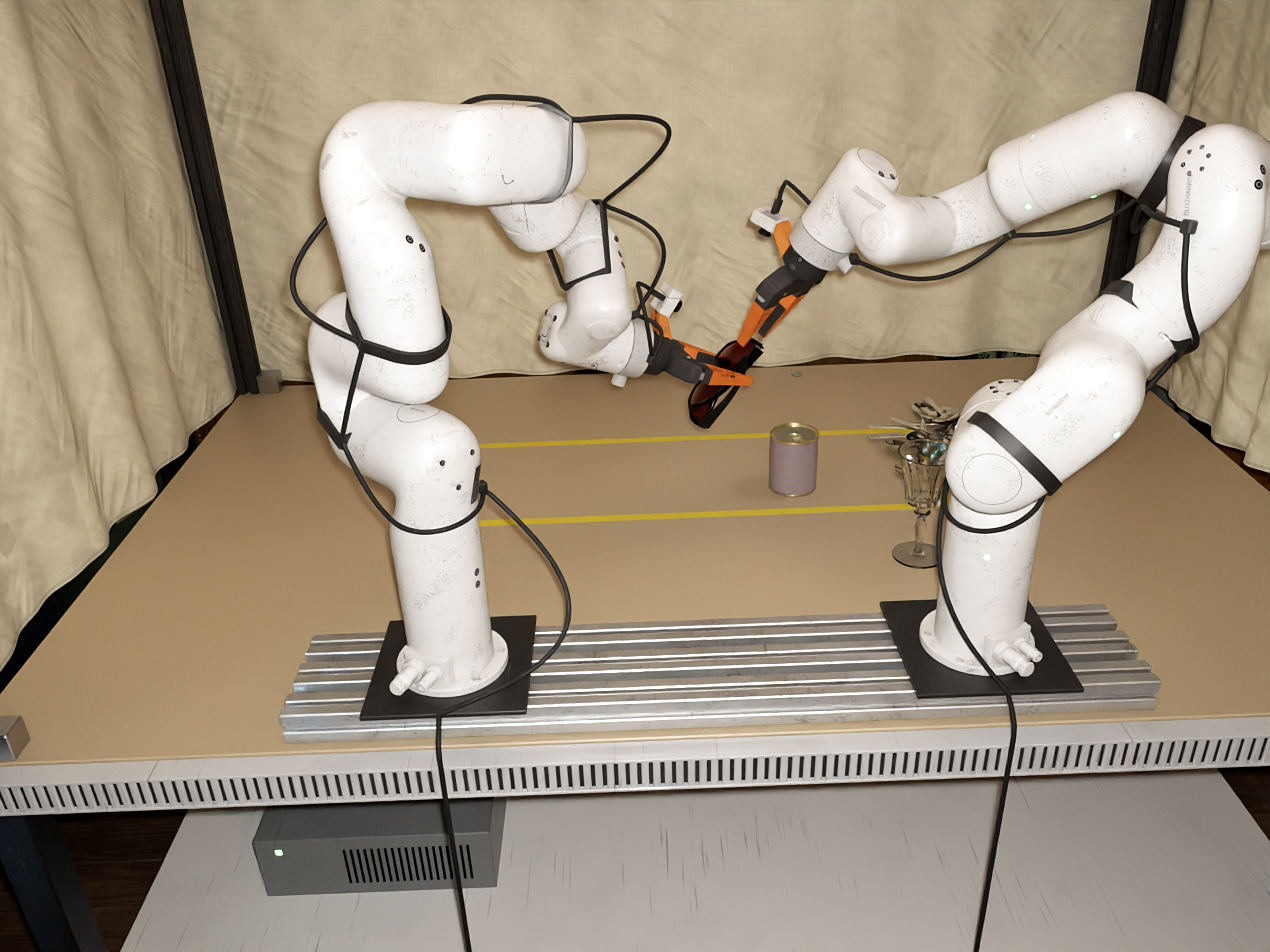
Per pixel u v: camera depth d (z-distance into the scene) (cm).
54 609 227.7
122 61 167.0
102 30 162.2
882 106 189.4
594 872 159.5
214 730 118.5
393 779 113.3
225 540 156.2
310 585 144.5
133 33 170.0
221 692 124.5
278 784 113.4
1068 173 101.8
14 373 135.1
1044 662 117.0
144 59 173.6
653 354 133.1
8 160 137.2
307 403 201.6
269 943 150.1
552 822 168.7
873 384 200.7
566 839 165.5
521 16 181.4
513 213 108.6
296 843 152.5
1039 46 186.8
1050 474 96.1
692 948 147.0
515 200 96.6
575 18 182.6
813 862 159.8
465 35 183.7
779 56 184.7
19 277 136.6
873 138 192.3
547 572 145.5
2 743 113.7
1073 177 101.8
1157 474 164.9
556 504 162.7
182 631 135.8
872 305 206.9
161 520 162.4
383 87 187.7
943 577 112.1
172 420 180.2
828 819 167.4
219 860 164.0
